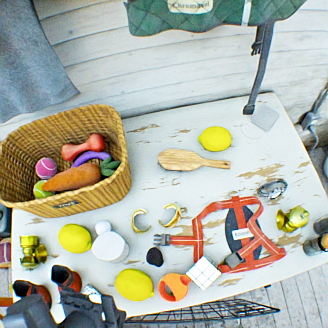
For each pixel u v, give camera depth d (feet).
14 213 2.244
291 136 2.407
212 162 2.227
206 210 2.045
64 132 2.268
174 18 1.329
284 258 1.854
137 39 1.868
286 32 2.009
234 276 1.836
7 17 1.077
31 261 1.870
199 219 2.073
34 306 0.844
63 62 1.895
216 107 2.655
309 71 2.528
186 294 1.804
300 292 3.383
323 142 4.464
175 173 2.321
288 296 3.384
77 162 2.338
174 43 1.983
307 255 1.837
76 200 1.833
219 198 2.168
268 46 1.626
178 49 2.035
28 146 2.249
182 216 2.120
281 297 3.393
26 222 2.191
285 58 2.302
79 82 2.123
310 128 3.385
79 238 1.880
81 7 1.511
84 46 1.821
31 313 0.822
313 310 3.201
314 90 2.850
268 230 1.986
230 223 2.041
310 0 1.682
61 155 2.491
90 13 1.579
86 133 2.362
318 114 3.251
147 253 1.904
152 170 2.355
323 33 2.037
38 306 0.861
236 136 2.459
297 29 1.957
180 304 1.769
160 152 2.441
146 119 2.649
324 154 4.530
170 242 2.000
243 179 2.233
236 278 1.826
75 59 1.899
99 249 1.797
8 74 1.385
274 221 2.017
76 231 1.908
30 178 2.330
